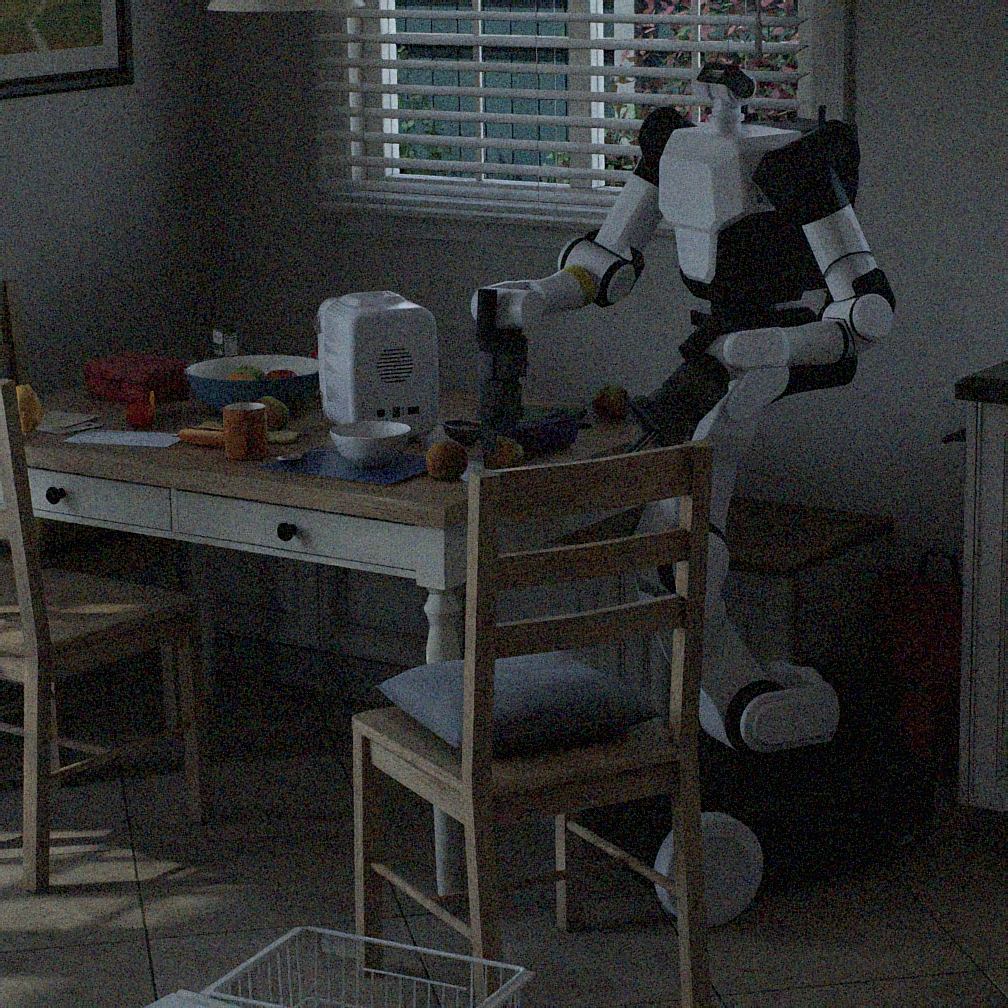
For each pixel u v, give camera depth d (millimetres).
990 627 4875
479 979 4126
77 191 6158
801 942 4624
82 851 5120
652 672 5320
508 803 4112
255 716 5907
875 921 4708
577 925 4693
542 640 4049
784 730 4901
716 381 4391
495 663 4381
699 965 4292
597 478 3999
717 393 4397
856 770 4972
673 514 4766
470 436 5004
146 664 6307
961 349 5482
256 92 6396
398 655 5924
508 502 3950
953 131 5394
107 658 4997
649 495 4055
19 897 4898
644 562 4092
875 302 4508
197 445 5060
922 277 5499
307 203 6376
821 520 5633
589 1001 4404
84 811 5336
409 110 6069
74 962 4603
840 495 5712
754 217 4625
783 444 5766
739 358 4396
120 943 4680
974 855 5006
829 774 4954
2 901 4881
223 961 4594
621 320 5938
